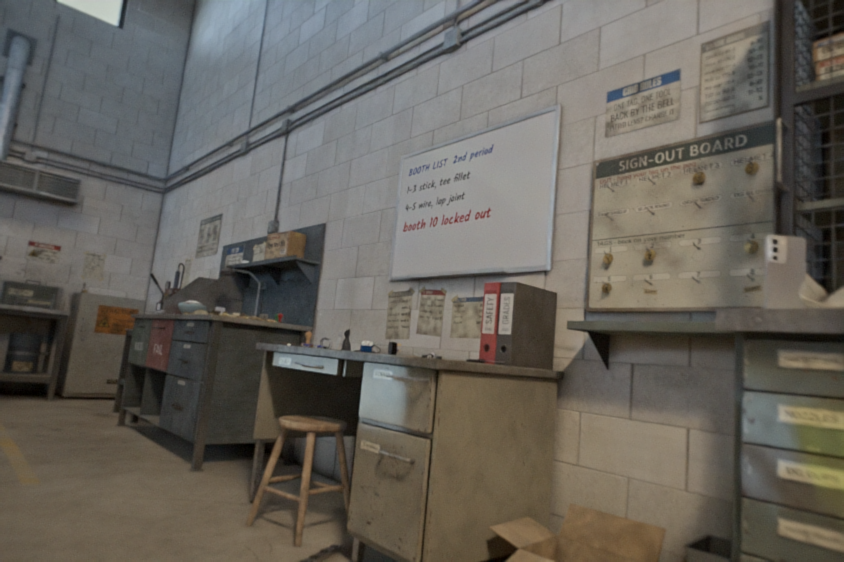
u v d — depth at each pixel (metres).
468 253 2.713
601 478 2.028
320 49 4.307
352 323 3.376
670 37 2.110
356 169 3.628
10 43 5.894
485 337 2.138
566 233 2.318
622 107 2.211
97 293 6.345
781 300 1.153
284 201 4.343
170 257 6.272
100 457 3.267
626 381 2.017
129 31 6.692
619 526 1.836
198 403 3.238
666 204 1.981
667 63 2.101
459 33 3.020
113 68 6.556
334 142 3.903
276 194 4.472
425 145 3.125
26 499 2.365
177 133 6.873
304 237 3.910
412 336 2.942
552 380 2.168
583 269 2.229
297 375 2.810
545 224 2.392
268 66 5.036
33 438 3.623
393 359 1.904
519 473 2.008
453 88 3.023
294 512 2.544
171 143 6.965
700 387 1.824
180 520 2.283
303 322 3.768
